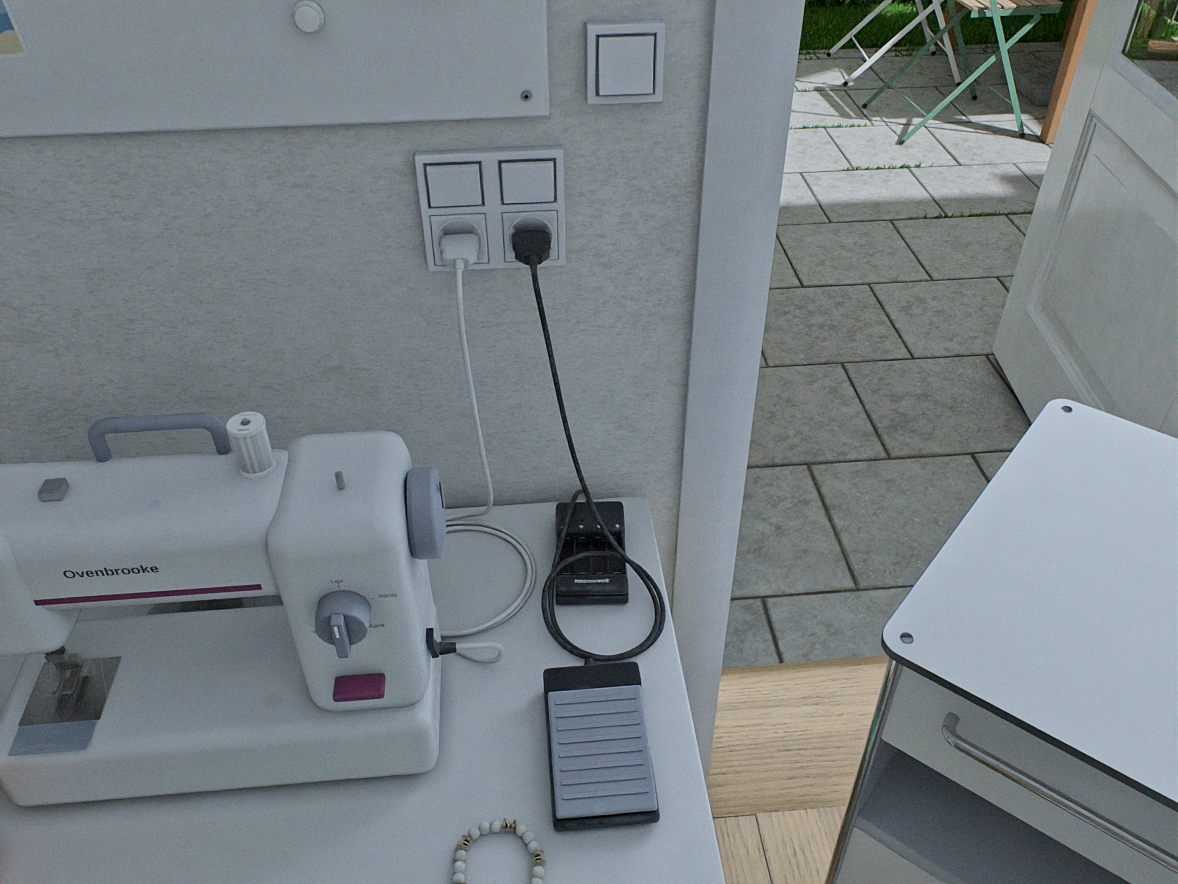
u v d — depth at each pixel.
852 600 2.008
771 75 0.855
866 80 4.335
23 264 0.914
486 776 0.870
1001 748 0.813
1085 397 2.157
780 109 0.877
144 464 0.750
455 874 0.791
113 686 0.842
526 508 1.136
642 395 1.076
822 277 3.012
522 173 0.885
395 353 1.013
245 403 1.034
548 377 1.049
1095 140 2.131
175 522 0.706
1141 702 0.766
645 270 0.979
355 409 1.052
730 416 1.088
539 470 1.129
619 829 0.831
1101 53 2.086
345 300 0.969
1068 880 0.935
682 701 0.930
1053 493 0.952
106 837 0.827
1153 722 0.752
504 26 0.810
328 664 0.777
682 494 1.157
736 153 0.896
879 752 0.934
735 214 0.934
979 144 3.793
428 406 1.058
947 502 2.234
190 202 0.892
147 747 0.802
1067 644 0.810
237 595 0.744
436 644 0.837
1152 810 0.746
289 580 0.717
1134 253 1.959
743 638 1.933
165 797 0.855
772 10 0.820
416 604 0.773
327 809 0.846
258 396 1.030
